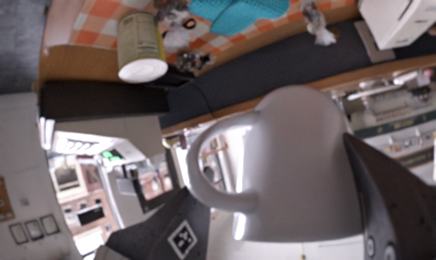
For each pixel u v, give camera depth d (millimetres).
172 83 547
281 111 84
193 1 213
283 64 414
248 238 62
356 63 298
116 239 61
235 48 427
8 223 804
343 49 310
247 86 485
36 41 760
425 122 1600
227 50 431
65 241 1384
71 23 167
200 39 347
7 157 1019
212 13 251
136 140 488
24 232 950
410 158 1990
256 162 80
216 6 225
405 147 2044
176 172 3304
